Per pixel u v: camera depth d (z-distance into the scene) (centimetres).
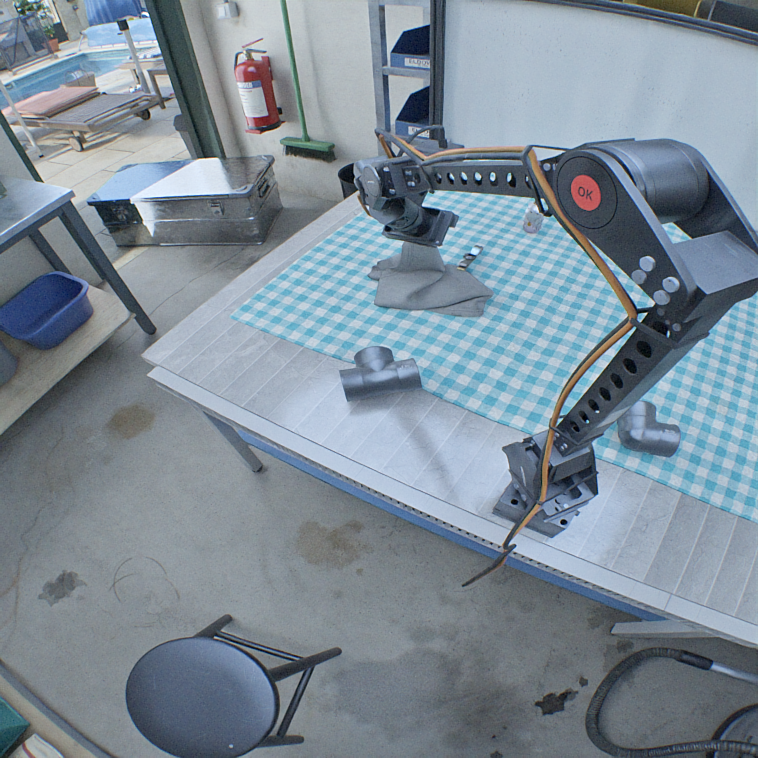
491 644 112.8
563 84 104.5
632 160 24.0
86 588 124.1
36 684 103.5
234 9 156.4
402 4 104.6
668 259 23.6
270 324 91.9
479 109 122.7
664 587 58.1
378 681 107.9
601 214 26.7
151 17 162.8
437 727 99.0
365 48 155.4
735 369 80.6
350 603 122.1
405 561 129.2
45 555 130.4
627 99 99.0
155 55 397.7
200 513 140.1
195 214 205.3
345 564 129.3
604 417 40.7
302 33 159.0
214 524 137.8
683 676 101.0
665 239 23.6
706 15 92.9
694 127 96.2
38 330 150.6
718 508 64.7
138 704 70.0
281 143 209.0
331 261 102.8
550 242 104.7
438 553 130.3
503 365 83.0
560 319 89.7
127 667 109.3
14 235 116.9
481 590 122.7
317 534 135.2
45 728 88.2
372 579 126.3
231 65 187.9
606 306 91.5
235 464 150.5
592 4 79.9
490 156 34.1
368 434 76.5
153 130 333.5
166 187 200.0
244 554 131.7
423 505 69.0
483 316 90.7
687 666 102.7
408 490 70.6
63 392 171.3
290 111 200.3
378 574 127.1
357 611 120.6
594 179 25.7
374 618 119.1
